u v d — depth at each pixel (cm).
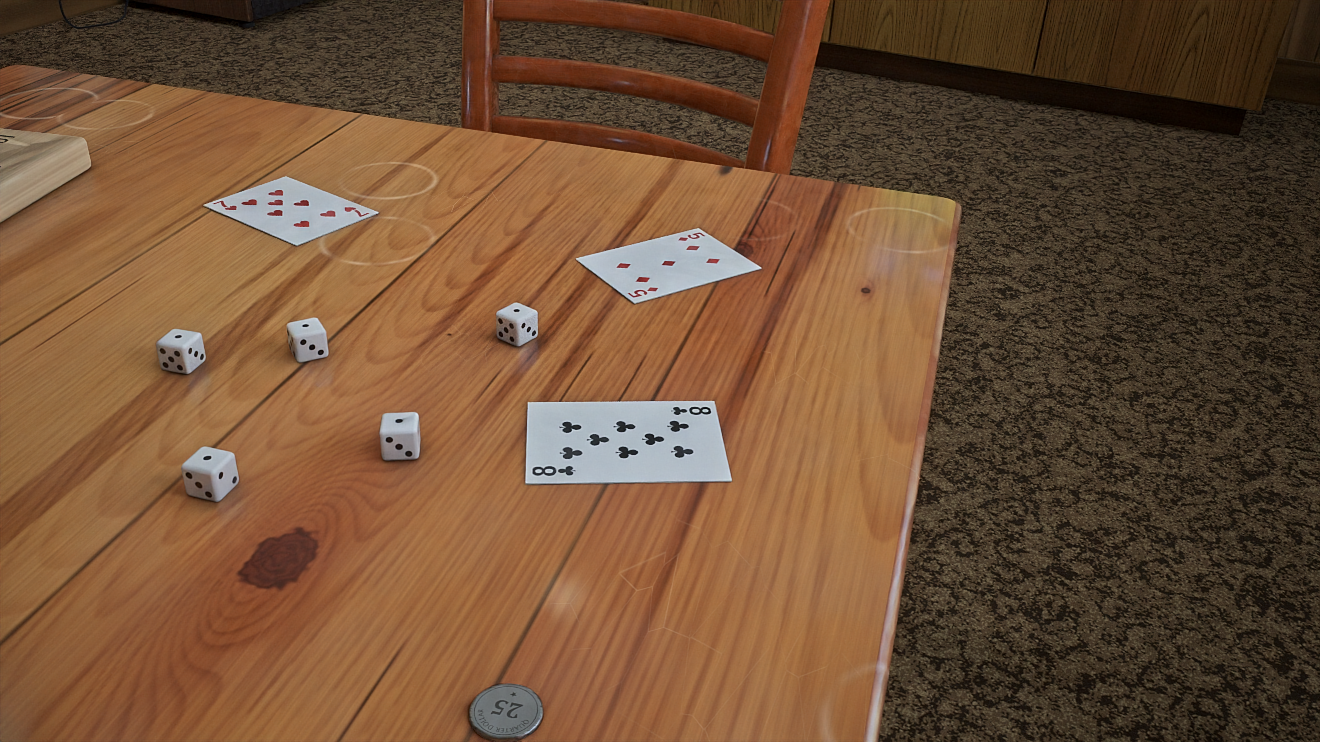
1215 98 314.5
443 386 55.7
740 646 41.8
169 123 84.3
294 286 63.8
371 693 39.2
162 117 85.3
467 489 49.0
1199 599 158.1
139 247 67.0
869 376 58.2
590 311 62.8
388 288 64.0
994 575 160.5
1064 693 142.4
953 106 334.5
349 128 85.0
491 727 37.9
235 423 52.4
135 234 68.5
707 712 39.1
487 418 53.6
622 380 56.9
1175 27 310.6
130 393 54.1
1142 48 316.2
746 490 49.7
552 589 43.9
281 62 343.2
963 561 162.8
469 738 37.7
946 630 150.9
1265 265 250.9
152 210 71.4
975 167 293.7
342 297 62.9
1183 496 178.0
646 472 50.4
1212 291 239.0
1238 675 146.2
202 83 324.0
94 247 66.8
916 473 51.5
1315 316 231.3
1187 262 250.5
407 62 348.4
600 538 46.6
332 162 79.3
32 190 71.0
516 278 65.7
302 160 79.4
